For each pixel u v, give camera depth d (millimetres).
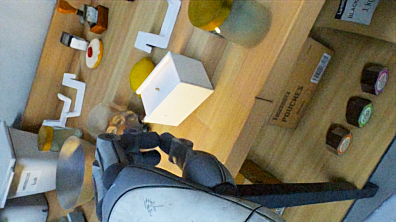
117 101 664
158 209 164
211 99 456
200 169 184
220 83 447
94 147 651
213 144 440
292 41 388
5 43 804
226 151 420
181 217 159
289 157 1138
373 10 923
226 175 181
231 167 434
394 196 122
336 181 1004
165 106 447
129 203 171
